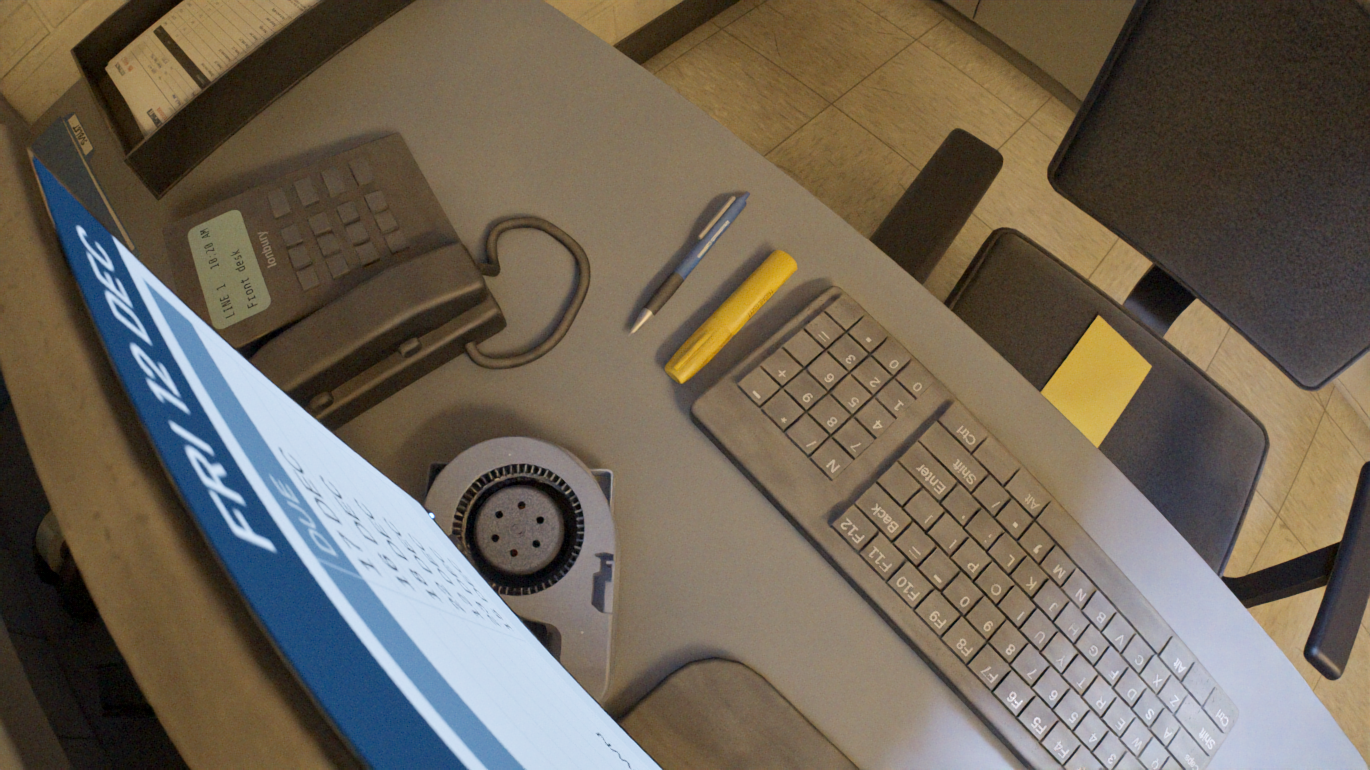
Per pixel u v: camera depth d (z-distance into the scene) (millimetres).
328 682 94
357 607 137
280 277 522
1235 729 432
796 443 499
